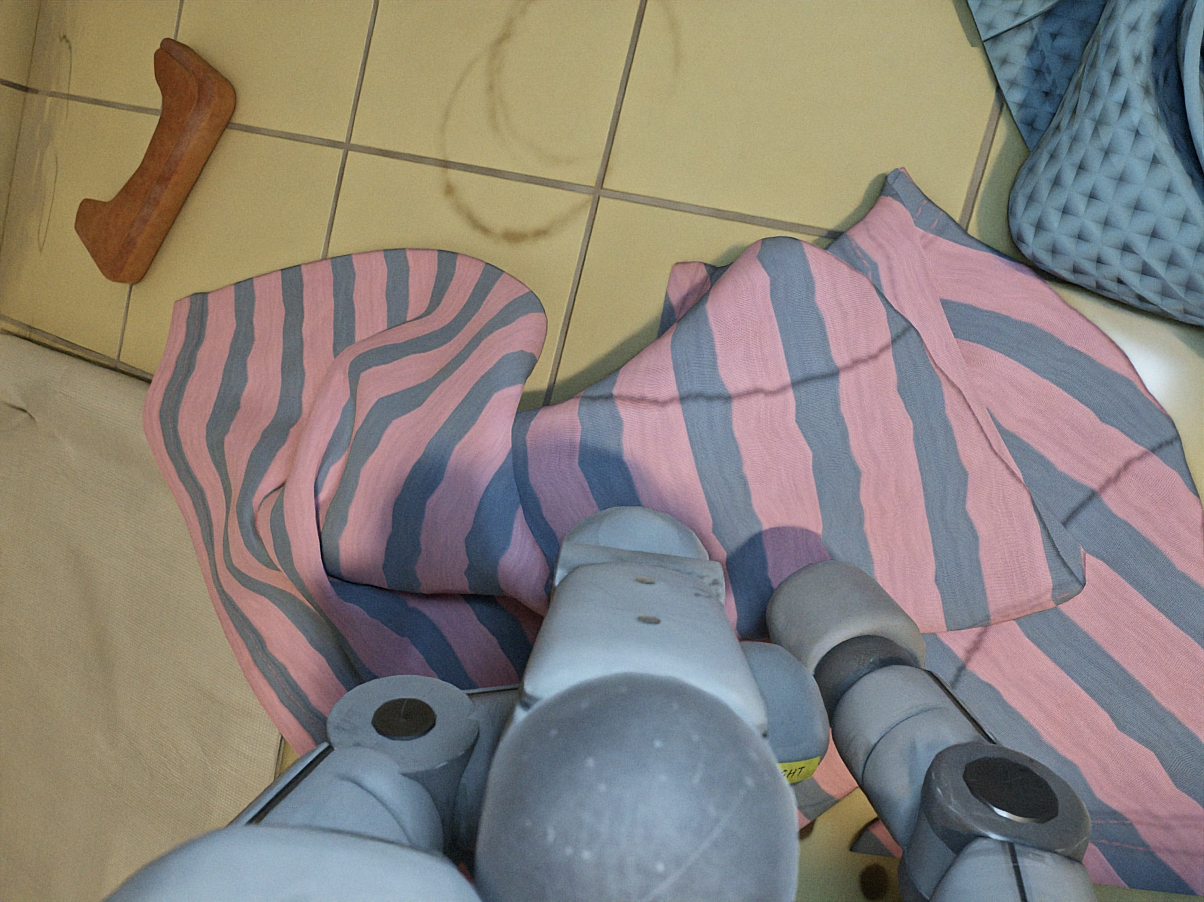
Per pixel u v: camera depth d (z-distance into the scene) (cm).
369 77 32.6
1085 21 21.6
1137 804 21.2
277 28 34.8
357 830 10.7
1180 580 20.8
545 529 22.7
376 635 28.2
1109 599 21.5
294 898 5.1
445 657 30.2
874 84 24.3
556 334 29.0
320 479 26.8
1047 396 21.9
